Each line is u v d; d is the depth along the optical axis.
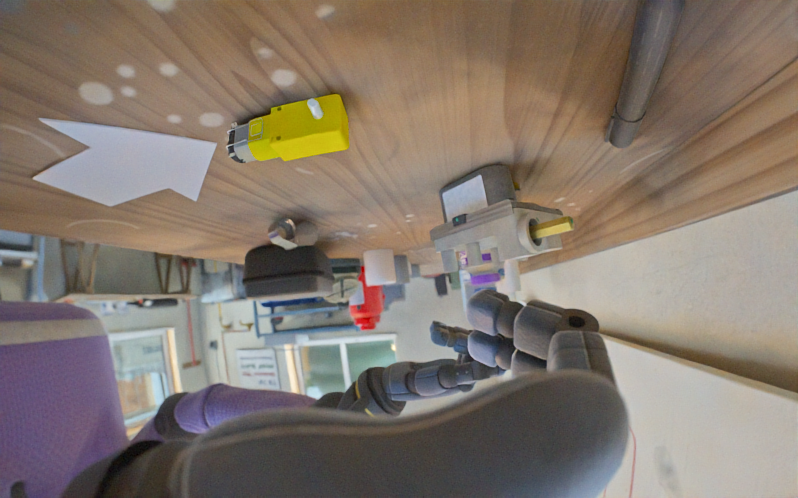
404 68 0.110
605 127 0.162
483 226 0.213
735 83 0.094
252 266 0.384
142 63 0.071
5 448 0.124
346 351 2.785
